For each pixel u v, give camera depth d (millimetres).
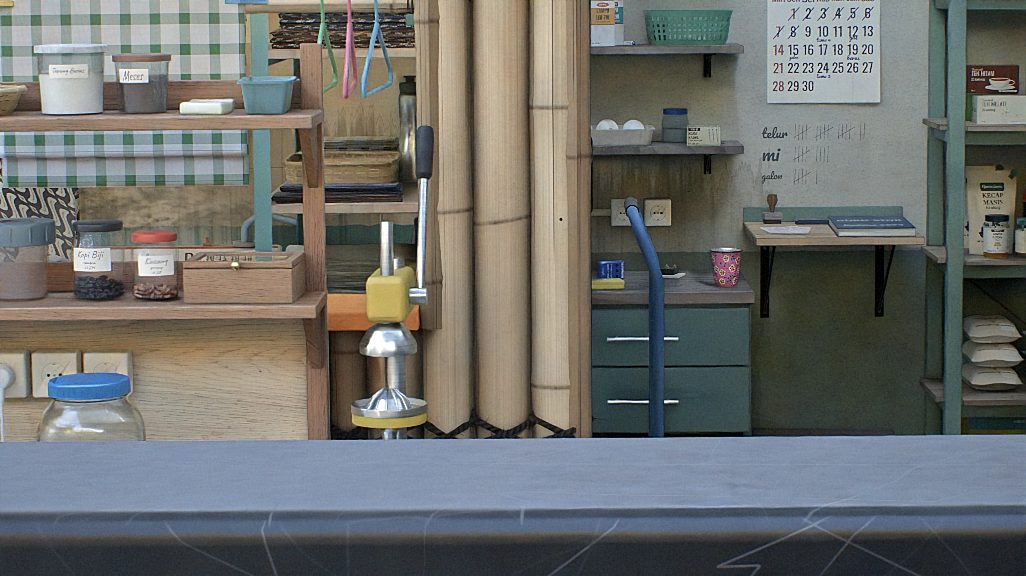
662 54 6605
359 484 243
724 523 230
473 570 230
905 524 229
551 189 3853
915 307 6686
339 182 5272
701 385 6249
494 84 3834
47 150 4160
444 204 3854
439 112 3839
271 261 3664
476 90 3856
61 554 230
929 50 6539
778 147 6634
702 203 6655
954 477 243
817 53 6595
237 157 4167
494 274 3873
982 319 6431
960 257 6270
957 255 6270
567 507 232
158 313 3649
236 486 242
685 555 229
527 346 3908
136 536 230
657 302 5262
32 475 248
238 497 237
